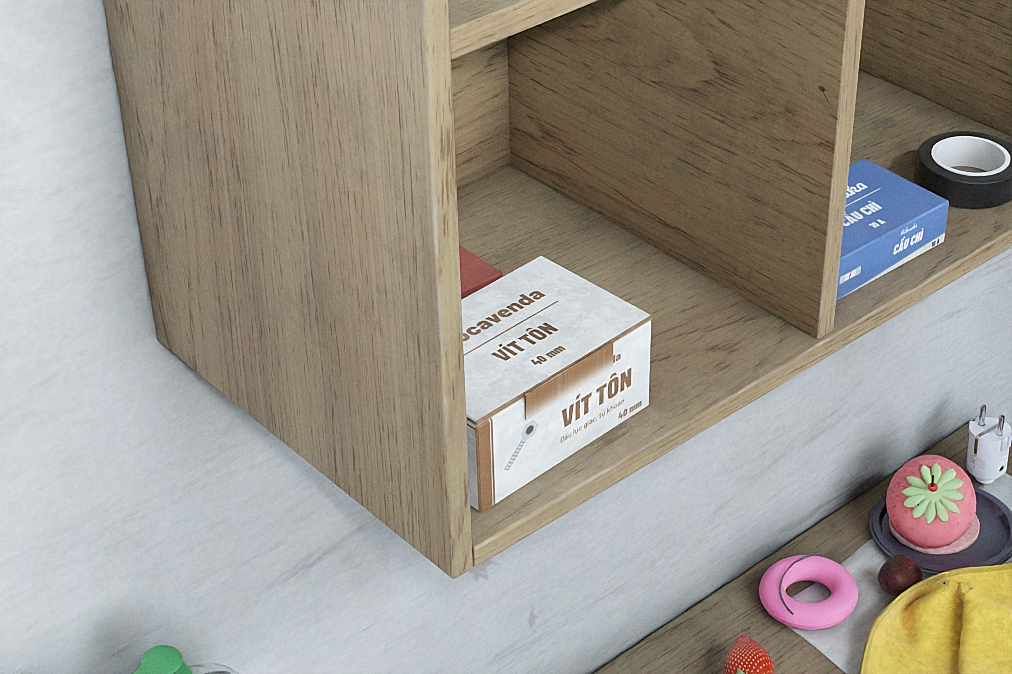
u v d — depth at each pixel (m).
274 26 0.724
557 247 0.987
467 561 0.796
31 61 0.827
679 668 1.368
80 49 0.841
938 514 1.421
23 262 0.872
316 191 0.751
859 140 1.074
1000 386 1.617
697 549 1.395
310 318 0.800
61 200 0.871
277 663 1.126
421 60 0.653
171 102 0.821
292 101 0.737
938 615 1.381
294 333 0.818
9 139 0.837
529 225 1.006
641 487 1.307
